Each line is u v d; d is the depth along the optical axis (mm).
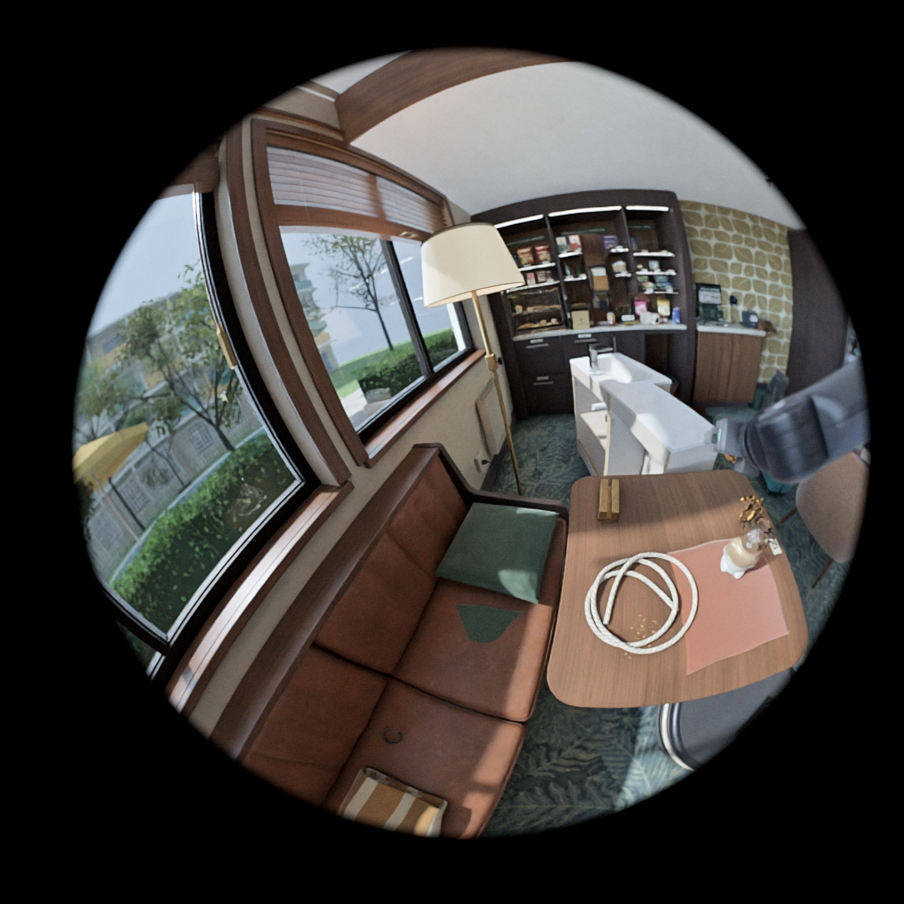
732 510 397
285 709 215
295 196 406
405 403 1133
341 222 595
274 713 191
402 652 575
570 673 284
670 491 541
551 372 2283
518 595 658
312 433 576
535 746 429
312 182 427
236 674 225
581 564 474
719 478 493
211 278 308
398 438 892
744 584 247
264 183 259
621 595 379
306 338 541
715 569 316
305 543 510
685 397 1843
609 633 313
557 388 2356
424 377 1324
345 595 488
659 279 1564
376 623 536
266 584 383
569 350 2096
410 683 509
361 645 466
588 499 627
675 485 549
